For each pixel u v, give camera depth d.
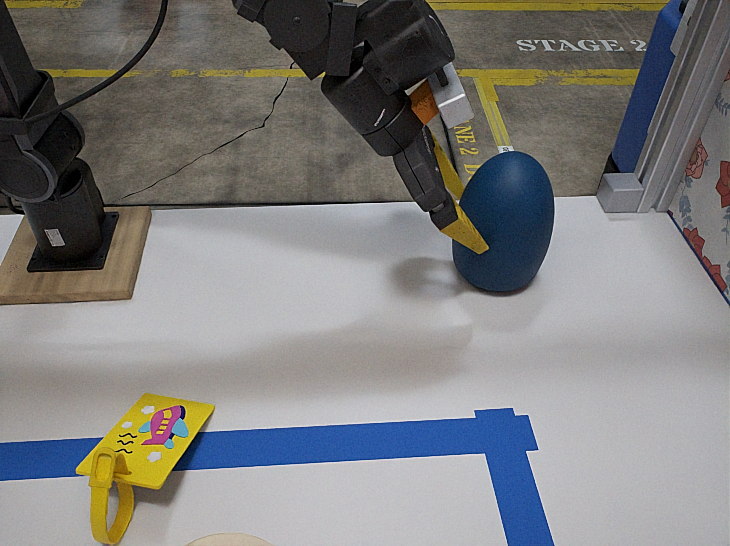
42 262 0.691
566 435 0.576
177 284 0.700
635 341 0.657
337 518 0.516
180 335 0.649
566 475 0.548
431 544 0.503
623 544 0.506
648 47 1.842
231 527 0.509
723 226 0.702
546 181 0.630
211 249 0.742
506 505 0.527
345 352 0.638
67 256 0.684
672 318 0.682
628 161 1.976
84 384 0.603
